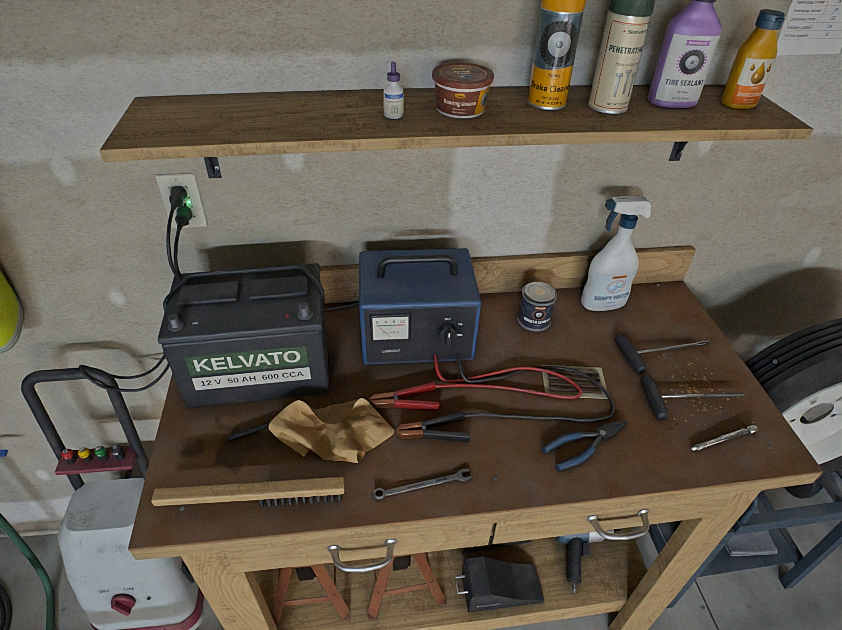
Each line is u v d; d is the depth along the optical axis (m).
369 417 0.992
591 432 0.989
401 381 1.080
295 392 1.031
